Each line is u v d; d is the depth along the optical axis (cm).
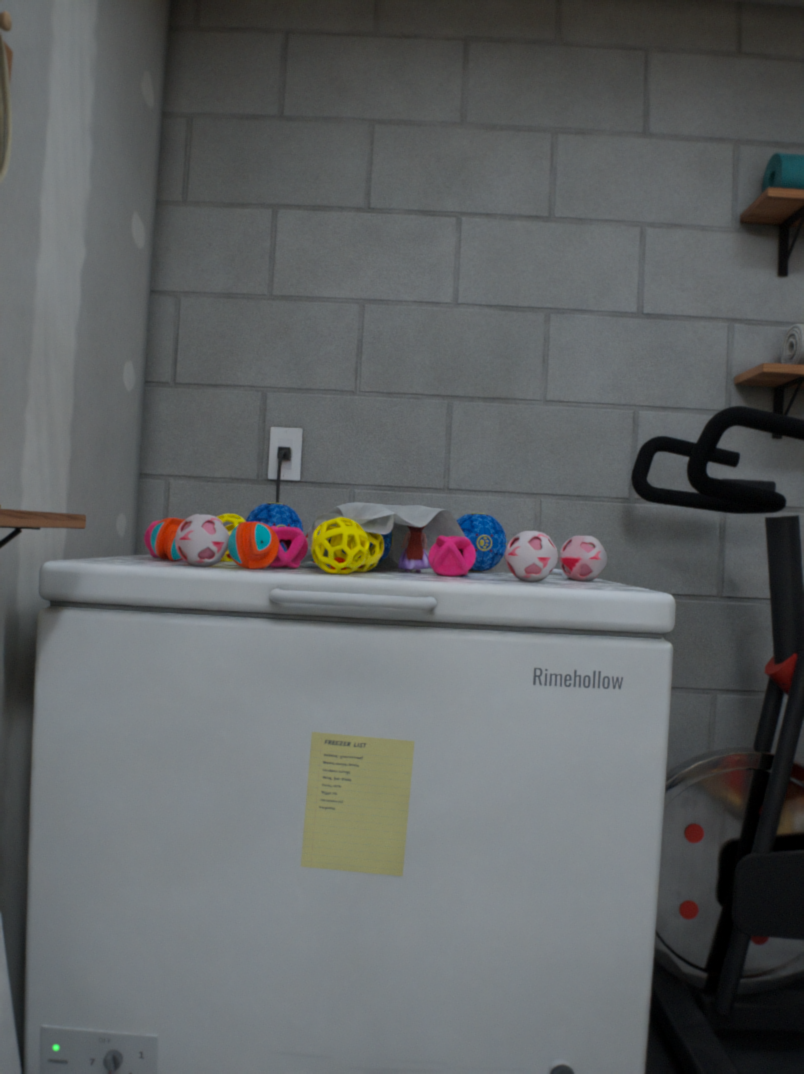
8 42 120.4
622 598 128.5
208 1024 129.4
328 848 129.2
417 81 194.3
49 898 129.9
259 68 195.0
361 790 129.2
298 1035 129.2
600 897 128.5
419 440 193.9
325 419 194.3
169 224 195.1
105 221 164.3
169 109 195.3
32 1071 129.8
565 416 193.4
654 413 193.0
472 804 128.9
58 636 130.1
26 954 130.3
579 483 193.2
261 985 129.3
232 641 129.7
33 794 130.1
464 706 129.0
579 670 128.8
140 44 176.9
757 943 157.9
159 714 129.8
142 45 178.2
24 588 137.8
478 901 128.8
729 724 192.4
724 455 179.3
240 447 194.5
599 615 128.4
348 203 194.4
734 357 192.8
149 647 129.9
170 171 195.2
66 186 144.8
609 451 193.2
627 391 193.2
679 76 193.4
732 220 193.0
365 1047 129.0
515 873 128.8
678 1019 154.0
